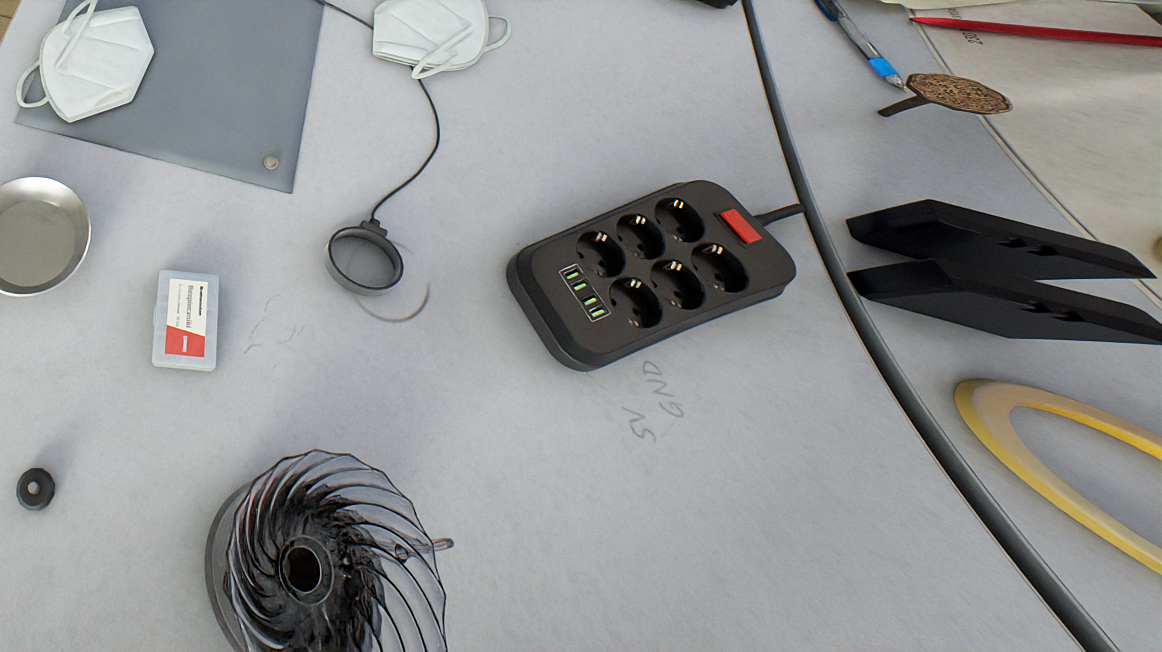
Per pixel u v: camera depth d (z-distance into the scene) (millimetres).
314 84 796
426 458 596
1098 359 685
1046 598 610
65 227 693
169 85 787
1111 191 766
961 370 666
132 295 663
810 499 603
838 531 596
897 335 675
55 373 625
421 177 738
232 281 673
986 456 636
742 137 775
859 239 716
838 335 669
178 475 584
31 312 652
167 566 550
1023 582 602
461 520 573
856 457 622
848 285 695
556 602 552
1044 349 683
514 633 541
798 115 793
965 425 645
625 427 615
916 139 783
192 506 572
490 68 815
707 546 579
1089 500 633
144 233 696
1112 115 811
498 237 705
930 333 679
